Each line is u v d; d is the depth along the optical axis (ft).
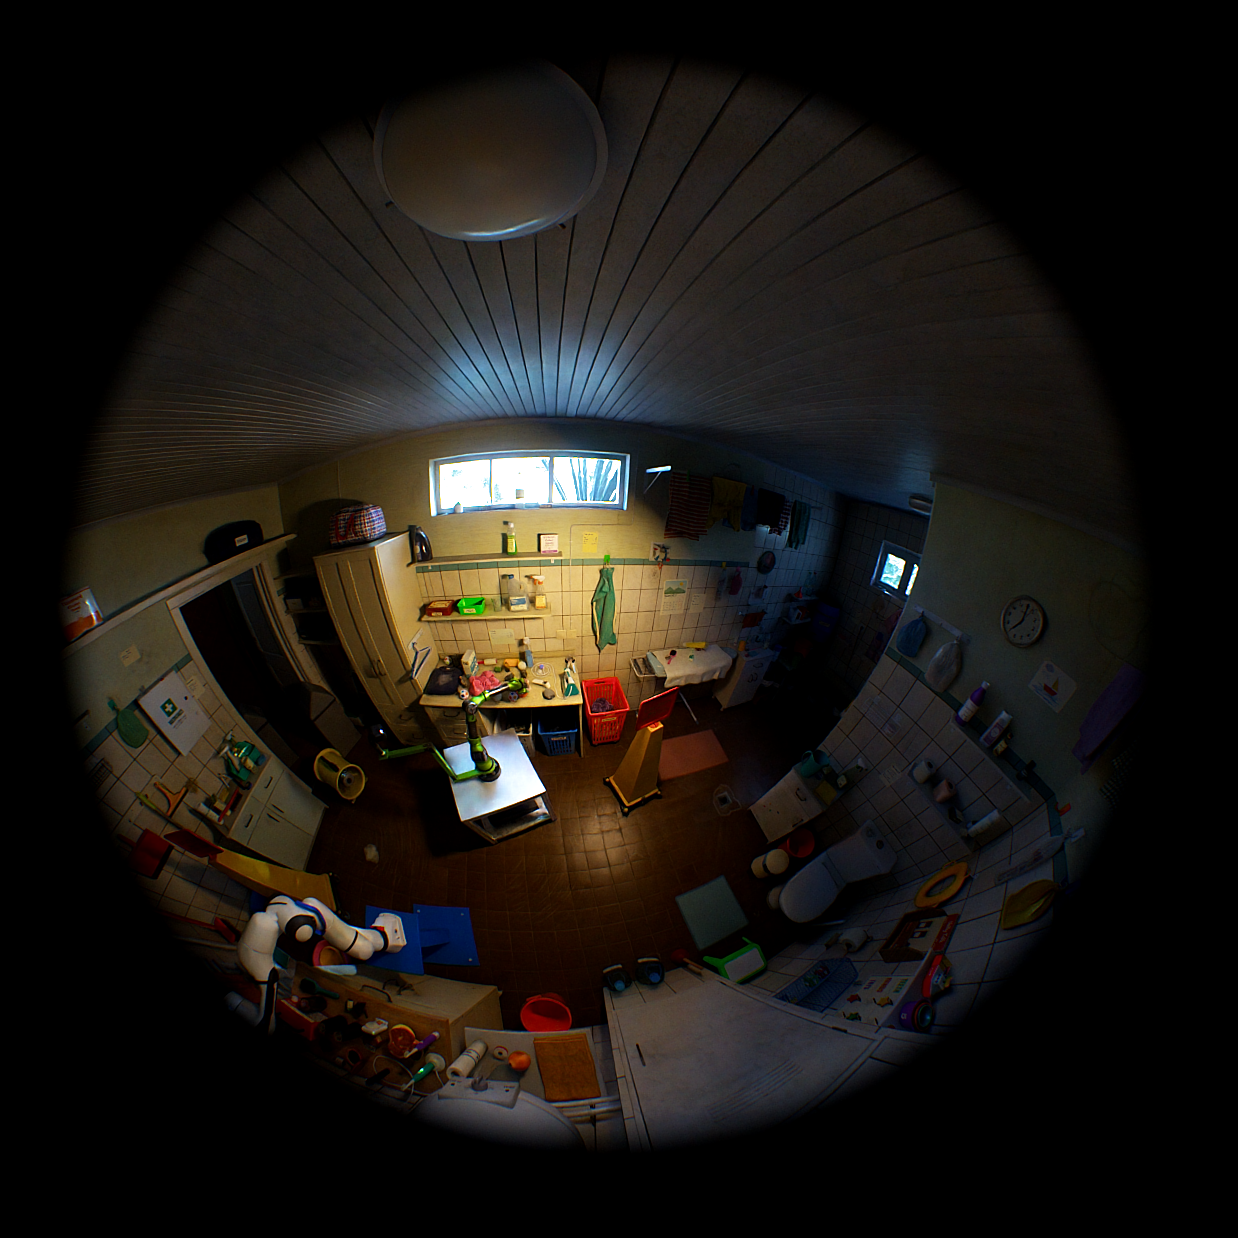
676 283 0.721
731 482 4.600
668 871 3.522
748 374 1.751
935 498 1.523
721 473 5.662
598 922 2.327
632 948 1.711
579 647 6.982
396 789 4.225
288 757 2.622
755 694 8.679
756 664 7.626
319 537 3.742
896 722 2.219
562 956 1.457
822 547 7.588
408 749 2.731
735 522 5.081
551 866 3.570
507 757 4.426
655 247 0.434
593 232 0.343
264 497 2.076
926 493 2.159
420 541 4.521
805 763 3.546
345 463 3.321
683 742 7.350
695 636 7.771
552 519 5.379
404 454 3.836
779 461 5.440
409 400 2.147
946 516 1.389
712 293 0.743
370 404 1.756
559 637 6.664
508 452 4.738
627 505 5.594
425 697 4.765
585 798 5.487
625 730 7.847
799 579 7.928
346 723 4.673
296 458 1.977
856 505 6.646
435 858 2.928
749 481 5.892
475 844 3.665
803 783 3.332
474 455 4.599
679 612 7.205
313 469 2.929
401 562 4.334
